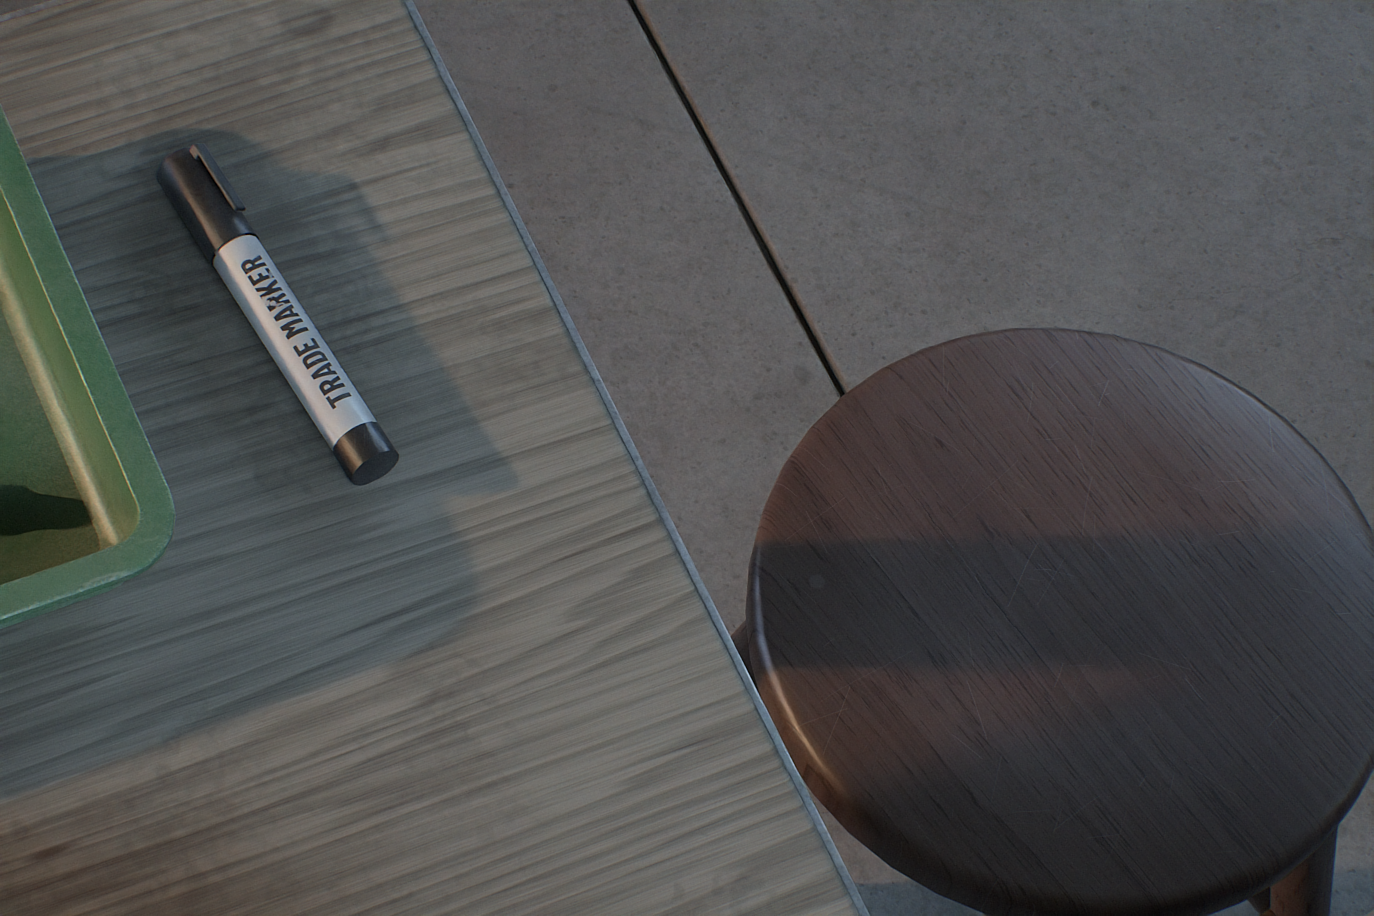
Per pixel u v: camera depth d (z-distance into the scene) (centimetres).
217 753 104.8
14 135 115.2
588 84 218.1
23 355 110.5
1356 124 223.6
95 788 103.7
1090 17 225.4
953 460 154.4
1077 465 155.1
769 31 221.8
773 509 152.0
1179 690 150.0
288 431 110.7
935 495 153.5
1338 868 196.3
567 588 109.0
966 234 215.5
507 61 218.3
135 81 116.9
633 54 219.6
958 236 215.4
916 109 220.0
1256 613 152.3
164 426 110.3
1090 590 152.1
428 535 109.4
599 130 216.4
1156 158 220.2
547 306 114.2
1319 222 219.2
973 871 144.3
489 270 114.6
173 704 105.4
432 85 118.2
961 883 144.5
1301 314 215.4
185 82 117.1
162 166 113.5
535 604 108.6
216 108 116.7
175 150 115.6
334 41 118.6
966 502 153.5
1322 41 226.8
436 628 107.8
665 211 213.8
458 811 104.7
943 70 221.8
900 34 222.9
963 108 220.5
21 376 110.1
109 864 102.5
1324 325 215.2
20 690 105.0
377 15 119.4
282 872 103.1
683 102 219.0
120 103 116.4
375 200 115.5
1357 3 228.8
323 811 104.2
